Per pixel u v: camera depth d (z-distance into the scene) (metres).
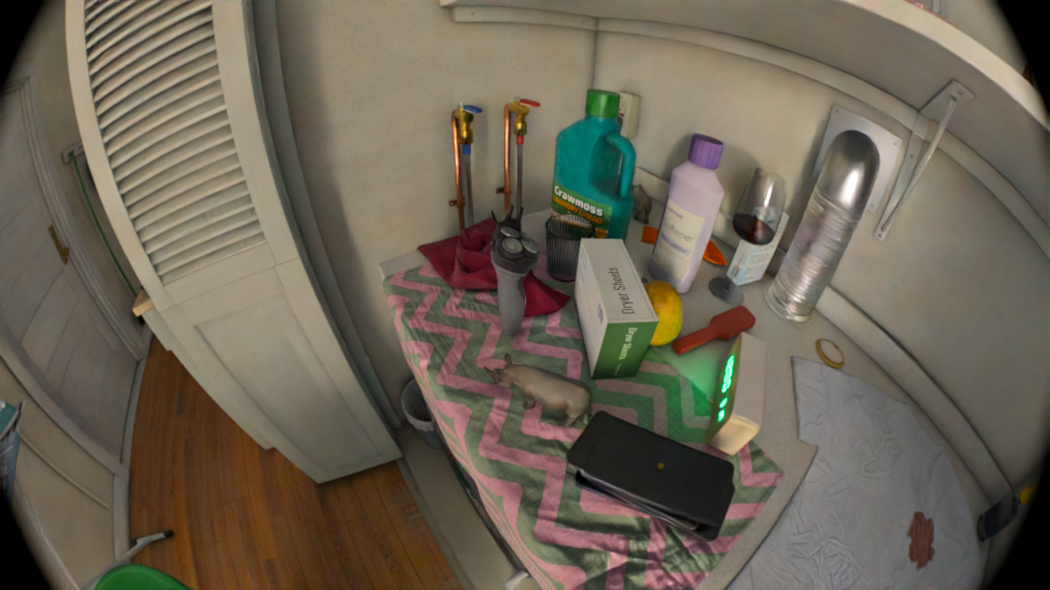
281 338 0.640
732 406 0.312
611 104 0.489
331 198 0.681
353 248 0.783
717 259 0.626
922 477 0.210
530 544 0.276
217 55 0.289
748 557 0.233
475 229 0.626
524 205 1.013
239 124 0.377
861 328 0.436
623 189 0.550
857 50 0.172
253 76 0.359
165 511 0.705
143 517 0.620
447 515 1.010
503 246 0.377
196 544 0.668
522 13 0.632
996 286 0.144
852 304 0.452
